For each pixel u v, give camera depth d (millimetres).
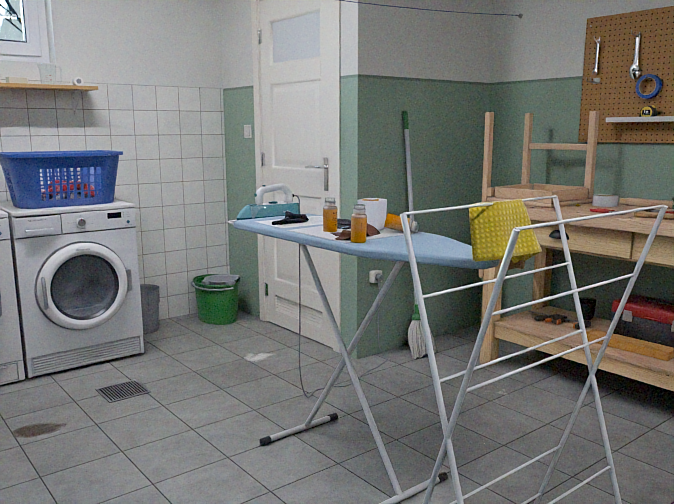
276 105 3774
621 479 2273
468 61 3659
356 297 3405
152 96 3947
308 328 3801
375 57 3228
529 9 3528
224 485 2244
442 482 2258
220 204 4356
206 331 3966
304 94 3545
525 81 3606
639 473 2312
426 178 3593
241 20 3950
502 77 3722
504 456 2436
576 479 2274
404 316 3655
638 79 3089
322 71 3389
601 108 3253
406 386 3104
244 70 3996
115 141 3849
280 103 3739
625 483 2247
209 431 2647
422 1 3368
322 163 3490
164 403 2921
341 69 3266
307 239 2104
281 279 3985
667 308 2896
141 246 4052
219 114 4247
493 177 3862
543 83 3518
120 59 3792
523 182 3502
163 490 2214
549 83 3490
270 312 4120
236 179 4246
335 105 3321
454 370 3308
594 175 3208
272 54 3758
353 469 2347
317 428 2671
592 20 3231
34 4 3555
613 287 3349
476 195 3887
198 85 4124
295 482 2261
